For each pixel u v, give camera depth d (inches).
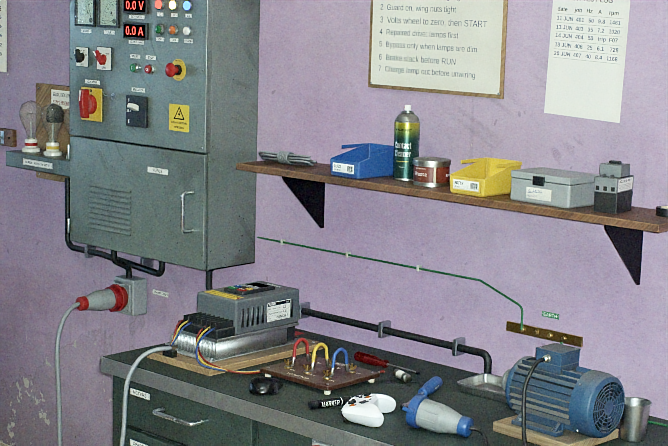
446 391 134.44
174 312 172.92
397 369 138.53
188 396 134.82
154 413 136.60
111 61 163.51
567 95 131.62
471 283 141.49
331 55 151.25
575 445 117.12
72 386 188.68
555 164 133.33
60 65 183.59
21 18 188.40
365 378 135.37
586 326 132.75
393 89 145.88
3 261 196.79
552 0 131.75
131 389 141.05
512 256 137.75
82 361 186.62
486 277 140.14
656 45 124.87
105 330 182.60
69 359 188.54
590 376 117.39
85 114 165.88
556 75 132.22
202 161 154.76
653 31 124.93
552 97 132.76
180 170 157.38
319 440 123.49
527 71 134.44
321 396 131.55
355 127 149.94
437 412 120.58
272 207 159.59
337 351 134.59
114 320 181.12
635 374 129.63
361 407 122.67
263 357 142.51
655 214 123.19
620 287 129.82
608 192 122.62
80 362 186.94
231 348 141.56
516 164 133.74
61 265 187.68
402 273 147.50
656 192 126.32
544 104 133.50
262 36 158.01
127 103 161.87
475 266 140.94
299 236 157.15
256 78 158.69
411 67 143.56
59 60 183.63
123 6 160.81
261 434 129.93
